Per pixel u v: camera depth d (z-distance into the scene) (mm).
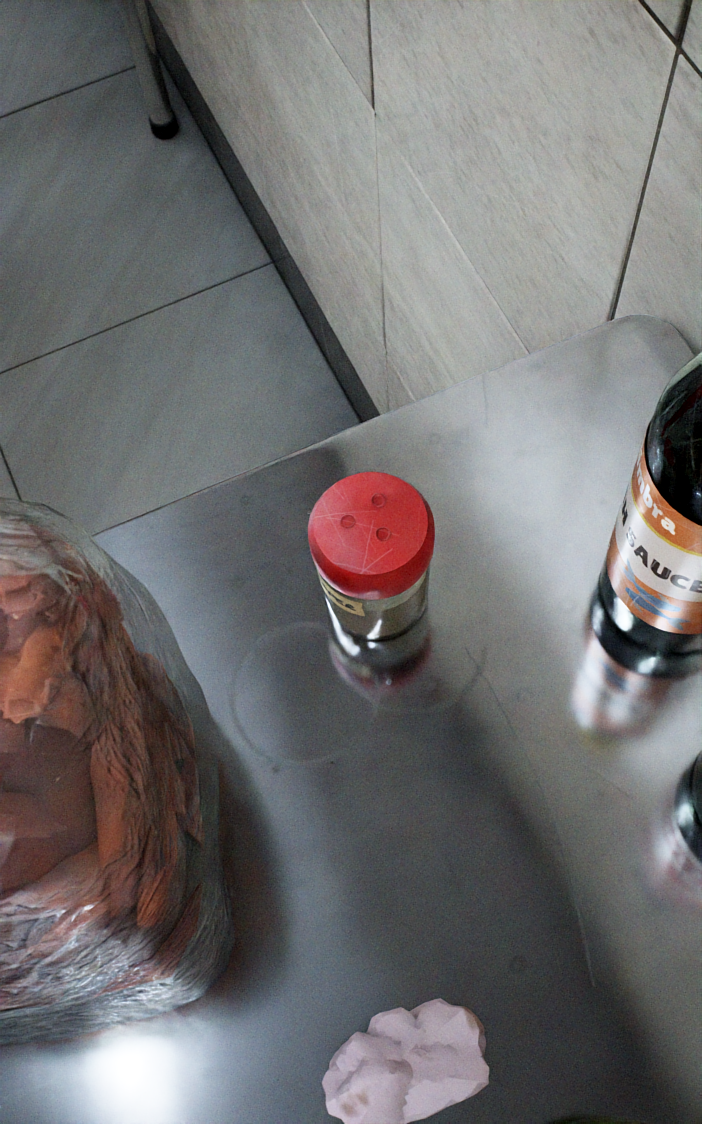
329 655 487
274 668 486
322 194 1111
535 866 448
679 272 537
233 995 435
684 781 458
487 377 537
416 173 828
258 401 1420
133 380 1442
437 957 436
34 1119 422
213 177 1566
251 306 1477
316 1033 428
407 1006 430
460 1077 401
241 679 485
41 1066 429
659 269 554
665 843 448
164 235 1531
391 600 459
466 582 497
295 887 450
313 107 1012
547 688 476
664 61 478
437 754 467
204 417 1415
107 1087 425
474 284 810
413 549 429
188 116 1613
